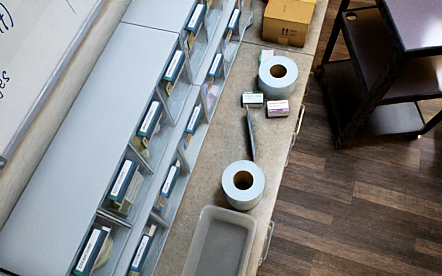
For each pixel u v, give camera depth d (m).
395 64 1.334
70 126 0.661
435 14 1.330
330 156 2.228
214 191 1.266
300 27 1.393
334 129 2.307
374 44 1.761
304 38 1.443
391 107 2.120
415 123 2.059
